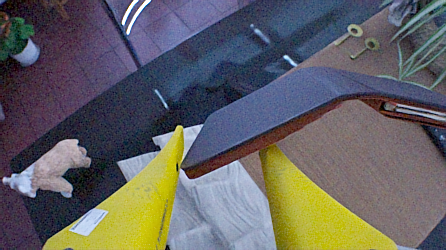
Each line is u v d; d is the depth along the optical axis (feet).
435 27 1.460
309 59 1.785
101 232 0.264
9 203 3.921
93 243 0.249
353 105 1.671
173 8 5.087
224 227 1.434
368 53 1.798
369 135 1.604
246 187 1.515
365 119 1.639
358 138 1.600
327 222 0.283
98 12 5.145
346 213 0.295
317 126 1.631
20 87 4.639
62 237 0.252
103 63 4.723
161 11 5.072
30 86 4.634
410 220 1.426
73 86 4.591
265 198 1.503
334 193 1.499
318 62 1.777
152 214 0.303
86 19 5.099
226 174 1.546
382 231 1.415
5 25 4.396
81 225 0.270
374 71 1.750
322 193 0.332
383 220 1.435
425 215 1.429
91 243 0.249
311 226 0.279
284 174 0.373
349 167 1.544
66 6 5.264
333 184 1.516
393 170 1.528
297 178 0.363
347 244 0.252
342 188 1.506
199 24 4.933
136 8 5.128
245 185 1.514
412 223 1.419
